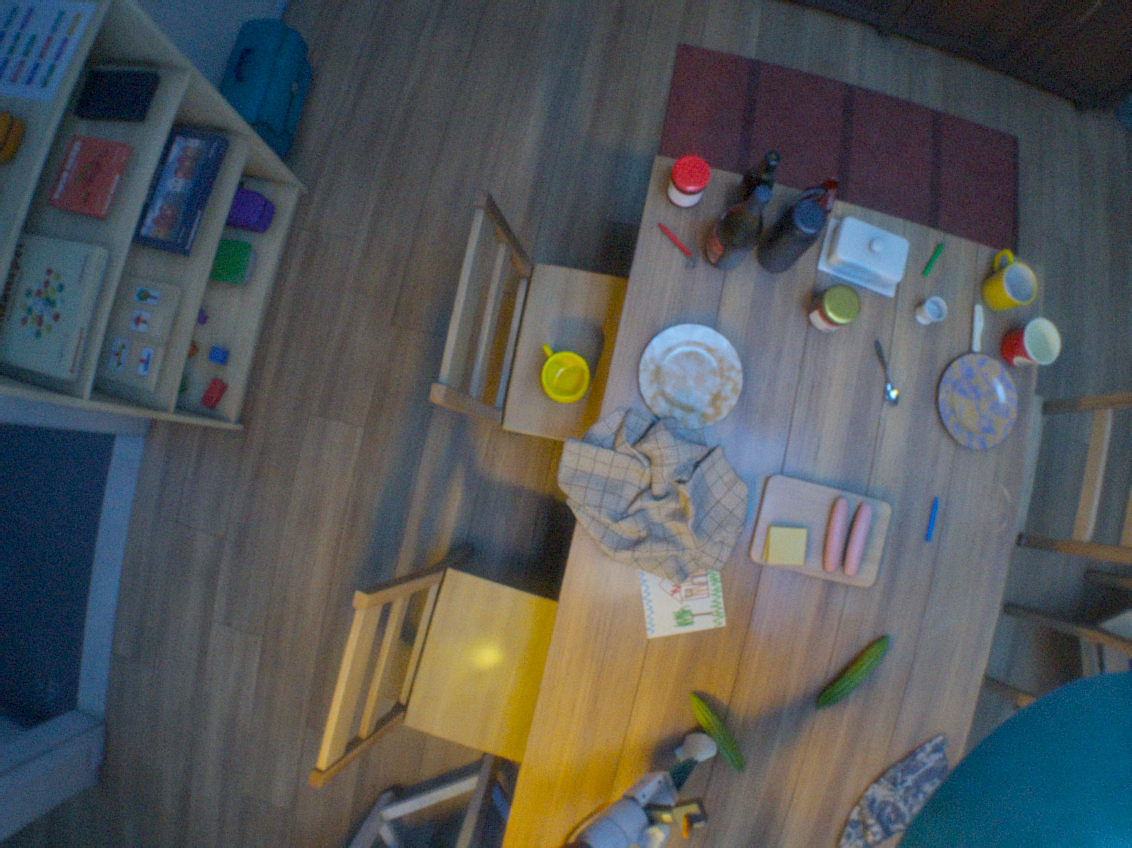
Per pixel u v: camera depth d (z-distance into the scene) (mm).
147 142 1306
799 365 1281
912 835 398
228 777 1906
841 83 2129
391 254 2077
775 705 1215
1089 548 1284
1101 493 1992
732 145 2103
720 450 1243
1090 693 399
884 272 1232
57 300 1215
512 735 1488
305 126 2125
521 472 2008
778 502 1239
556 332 1583
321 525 1993
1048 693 414
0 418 1347
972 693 1212
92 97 1275
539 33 2156
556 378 1563
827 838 1184
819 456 1263
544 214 2088
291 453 2015
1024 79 2149
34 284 1220
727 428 1269
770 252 1224
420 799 1710
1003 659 1938
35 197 1297
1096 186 2106
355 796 1904
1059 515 1986
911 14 1931
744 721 1212
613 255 2074
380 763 1917
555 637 1231
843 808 1190
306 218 2091
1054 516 1985
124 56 1281
